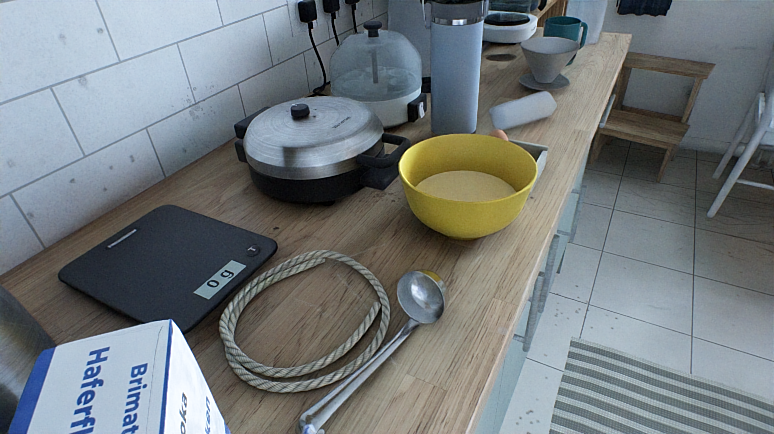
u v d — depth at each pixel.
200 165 0.788
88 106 0.624
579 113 0.881
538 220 0.619
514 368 1.089
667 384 1.407
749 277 1.754
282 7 0.897
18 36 0.536
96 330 0.500
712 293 1.698
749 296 1.678
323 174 0.619
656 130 2.219
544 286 0.772
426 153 0.632
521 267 0.547
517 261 0.556
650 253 1.888
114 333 0.248
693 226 2.014
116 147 0.673
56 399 0.216
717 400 1.357
